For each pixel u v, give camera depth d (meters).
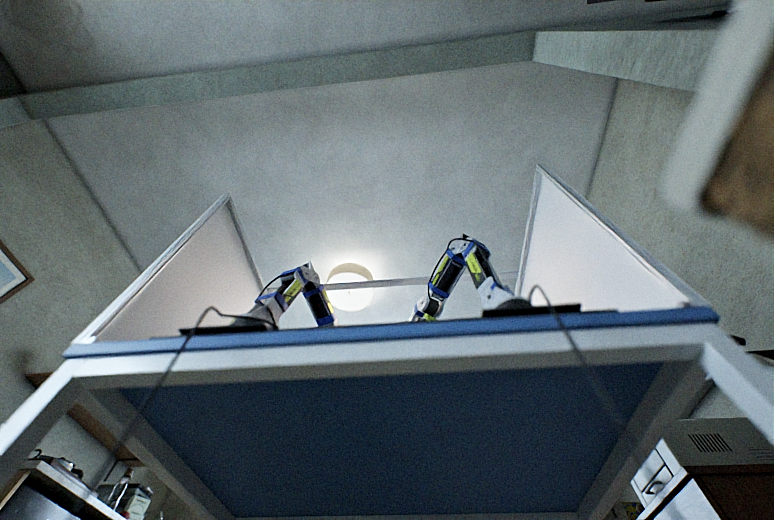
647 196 1.737
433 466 0.899
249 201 2.372
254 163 2.214
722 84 0.237
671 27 0.889
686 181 0.273
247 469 0.932
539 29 1.692
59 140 2.153
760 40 0.213
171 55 1.870
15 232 1.882
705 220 1.415
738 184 0.236
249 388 0.713
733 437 1.155
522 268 1.487
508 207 2.358
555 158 2.154
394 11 1.736
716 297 1.391
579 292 1.034
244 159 2.200
